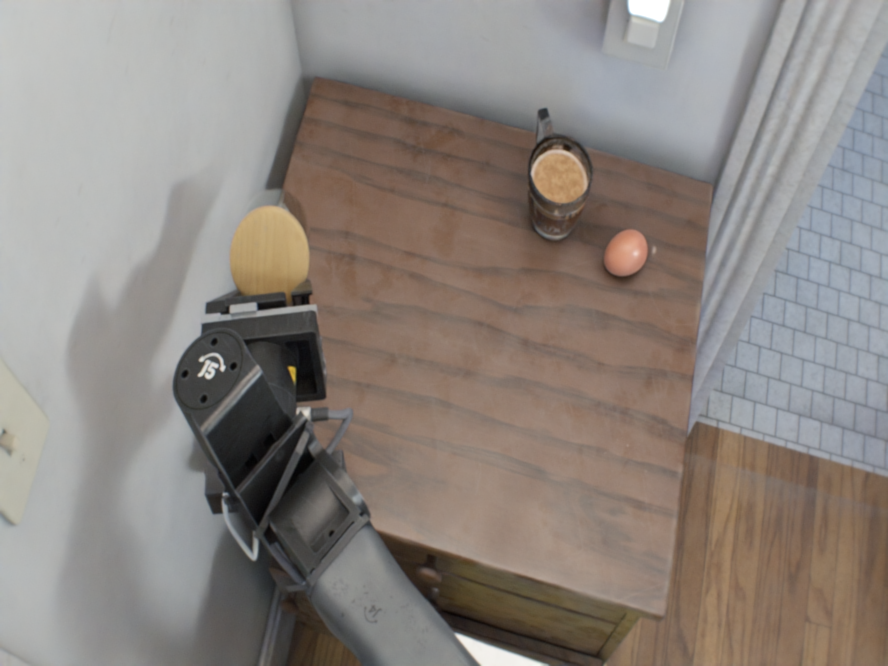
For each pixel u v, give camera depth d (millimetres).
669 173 1228
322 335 1154
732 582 1853
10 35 611
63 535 820
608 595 1049
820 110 1064
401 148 1241
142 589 1038
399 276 1180
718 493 1915
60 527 812
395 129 1251
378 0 1168
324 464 695
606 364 1141
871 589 1842
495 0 1114
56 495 796
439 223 1204
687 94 1143
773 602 1838
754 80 1080
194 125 973
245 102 1116
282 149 1298
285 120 1288
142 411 963
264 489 688
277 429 696
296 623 1833
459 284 1176
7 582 728
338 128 1252
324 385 815
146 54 829
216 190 1072
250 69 1112
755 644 1811
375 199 1216
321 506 670
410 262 1186
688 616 1832
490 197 1216
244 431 674
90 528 876
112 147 797
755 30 1029
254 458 698
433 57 1224
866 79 1030
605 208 1211
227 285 1168
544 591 1152
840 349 2018
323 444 1109
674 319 1160
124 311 880
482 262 1186
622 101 1188
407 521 1079
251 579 1516
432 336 1153
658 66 1072
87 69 728
